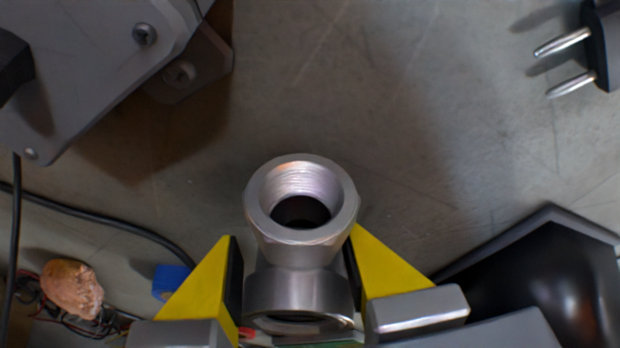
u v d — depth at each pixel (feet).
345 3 0.280
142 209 0.564
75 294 0.741
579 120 0.373
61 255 0.781
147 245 0.683
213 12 0.287
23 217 0.621
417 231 0.602
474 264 0.665
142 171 0.477
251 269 0.757
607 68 0.262
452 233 0.609
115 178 0.493
